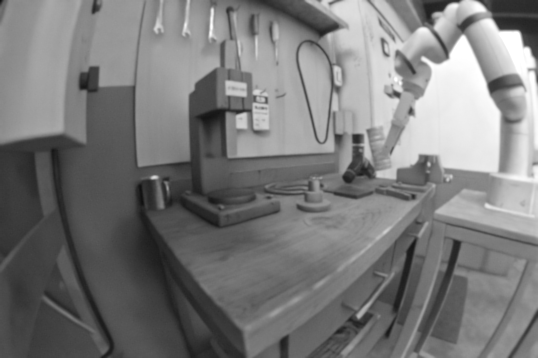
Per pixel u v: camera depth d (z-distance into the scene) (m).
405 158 1.444
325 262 0.256
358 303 0.387
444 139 1.428
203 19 0.576
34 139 0.127
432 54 0.412
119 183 0.516
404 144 1.400
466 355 0.604
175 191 0.614
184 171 0.645
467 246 1.345
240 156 0.758
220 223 0.381
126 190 0.532
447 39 0.364
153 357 0.598
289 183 0.778
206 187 0.512
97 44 0.397
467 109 1.222
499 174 0.318
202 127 0.485
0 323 0.062
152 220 0.427
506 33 0.747
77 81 0.192
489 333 0.656
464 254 1.366
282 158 0.911
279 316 0.177
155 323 0.608
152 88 0.526
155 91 0.534
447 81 1.295
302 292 0.200
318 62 0.978
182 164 0.638
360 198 0.571
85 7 0.142
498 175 0.319
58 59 0.123
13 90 0.096
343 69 1.069
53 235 0.279
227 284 0.216
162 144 0.575
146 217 0.479
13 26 0.071
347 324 0.835
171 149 0.595
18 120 0.107
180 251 0.291
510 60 0.194
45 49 0.109
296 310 0.193
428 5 3.609
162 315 0.626
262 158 0.841
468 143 1.271
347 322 0.832
